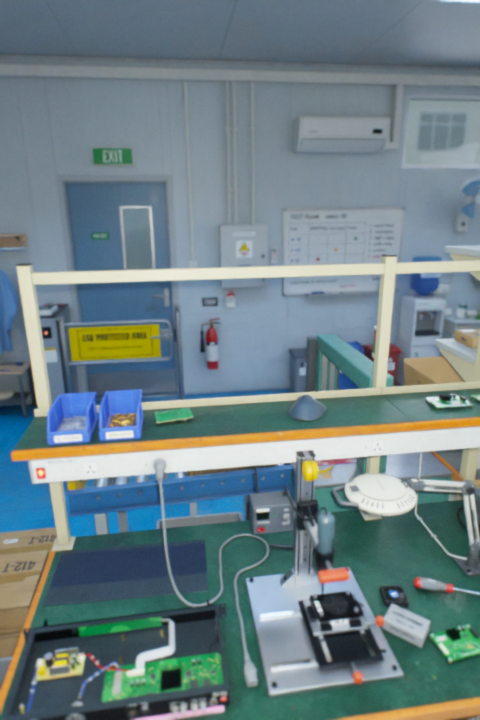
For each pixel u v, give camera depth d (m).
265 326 4.800
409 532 1.534
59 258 4.342
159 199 4.346
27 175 4.108
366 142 4.244
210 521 2.267
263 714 0.983
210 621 1.193
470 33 3.507
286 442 1.247
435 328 4.768
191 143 4.212
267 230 4.381
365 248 4.692
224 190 4.366
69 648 1.124
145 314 4.636
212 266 4.552
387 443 1.291
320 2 2.957
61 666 1.045
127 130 4.113
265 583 1.314
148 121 4.114
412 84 4.274
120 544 1.495
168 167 4.244
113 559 1.429
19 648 1.141
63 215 4.235
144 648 1.121
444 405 1.374
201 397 4.811
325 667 1.055
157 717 0.968
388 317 1.421
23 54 3.839
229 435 1.227
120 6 2.977
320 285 4.739
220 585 1.325
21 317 4.448
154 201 4.345
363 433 1.268
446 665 1.084
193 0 2.906
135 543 1.499
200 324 4.702
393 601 1.253
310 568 1.288
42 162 4.095
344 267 1.361
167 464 1.219
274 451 1.250
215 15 3.130
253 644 1.143
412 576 1.349
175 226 4.399
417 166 4.545
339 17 3.188
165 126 4.144
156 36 3.487
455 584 1.318
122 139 4.128
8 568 1.961
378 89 4.293
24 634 1.130
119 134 4.113
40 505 3.052
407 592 1.293
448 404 1.380
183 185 4.305
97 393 4.802
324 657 1.072
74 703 0.963
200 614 1.191
